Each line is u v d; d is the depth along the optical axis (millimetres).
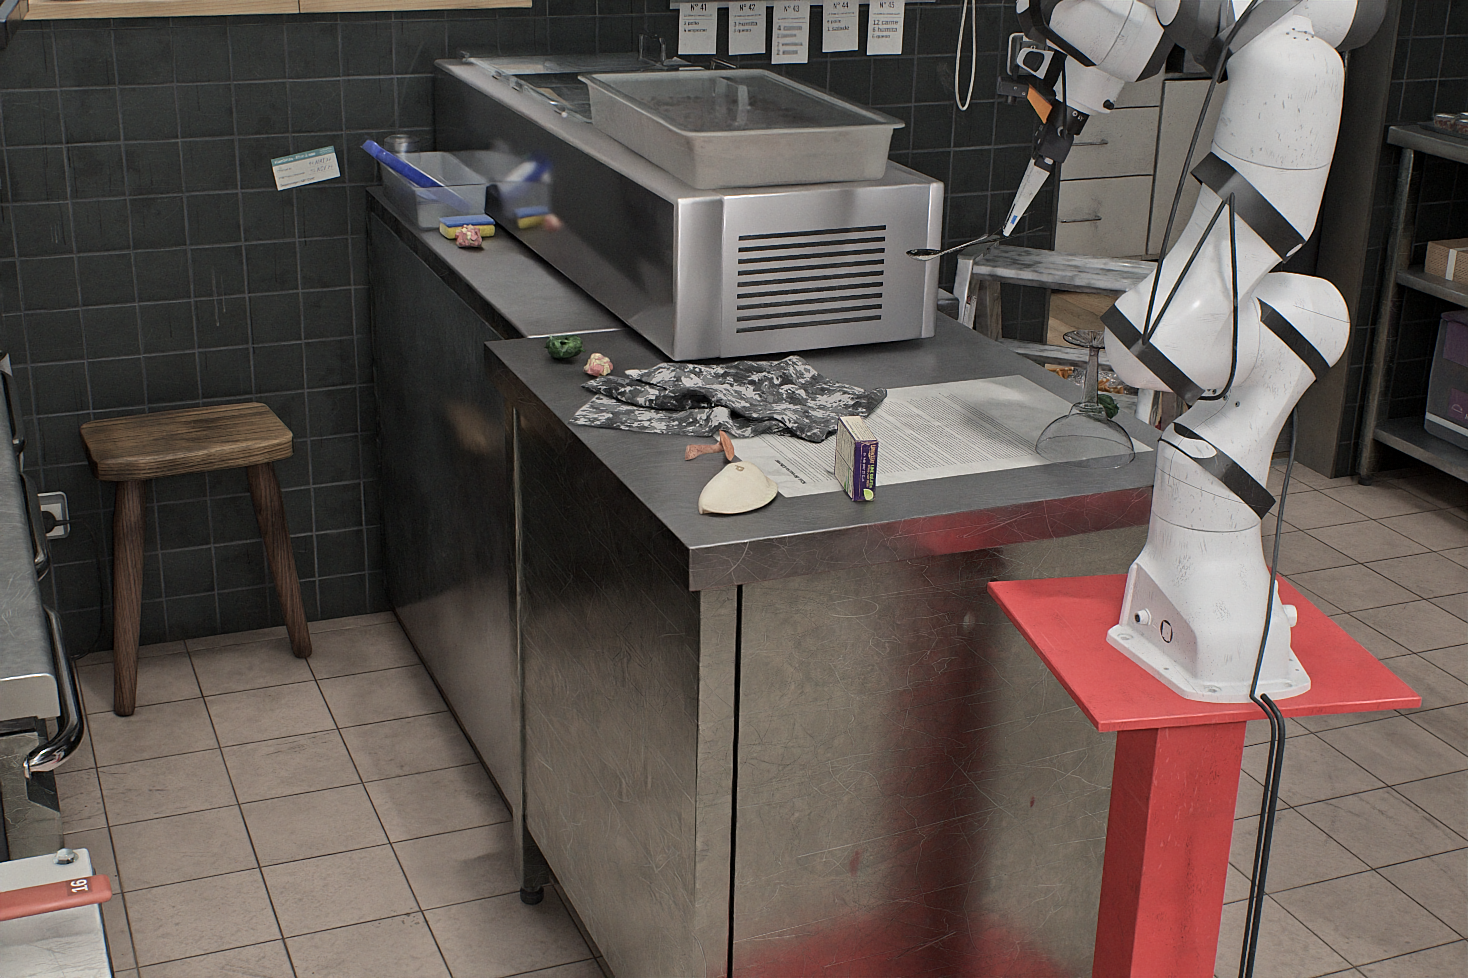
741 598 2092
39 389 3573
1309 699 1886
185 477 3736
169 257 3583
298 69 3557
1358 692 1903
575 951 2870
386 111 3646
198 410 3634
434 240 3262
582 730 2566
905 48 4019
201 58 3485
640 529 2152
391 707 3593
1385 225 4673
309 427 3799
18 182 3436
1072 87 2265
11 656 1847
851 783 2235
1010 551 2209
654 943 2378
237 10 3459
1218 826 2052
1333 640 2017
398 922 2931
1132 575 1984
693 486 2181
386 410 3711
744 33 3864
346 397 3807
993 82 4126
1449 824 3277
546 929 2922
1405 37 4506
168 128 3504
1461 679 3807
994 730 2290
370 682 3688
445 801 3274
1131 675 1928
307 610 3929
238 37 3497
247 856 3097
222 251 3617
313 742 3459
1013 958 2429
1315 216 1806
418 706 3599
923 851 2312
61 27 3377
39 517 2469
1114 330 1847
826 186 2606
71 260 3517
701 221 2530
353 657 3788
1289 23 1757
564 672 2615
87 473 3660
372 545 3935
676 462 2254
